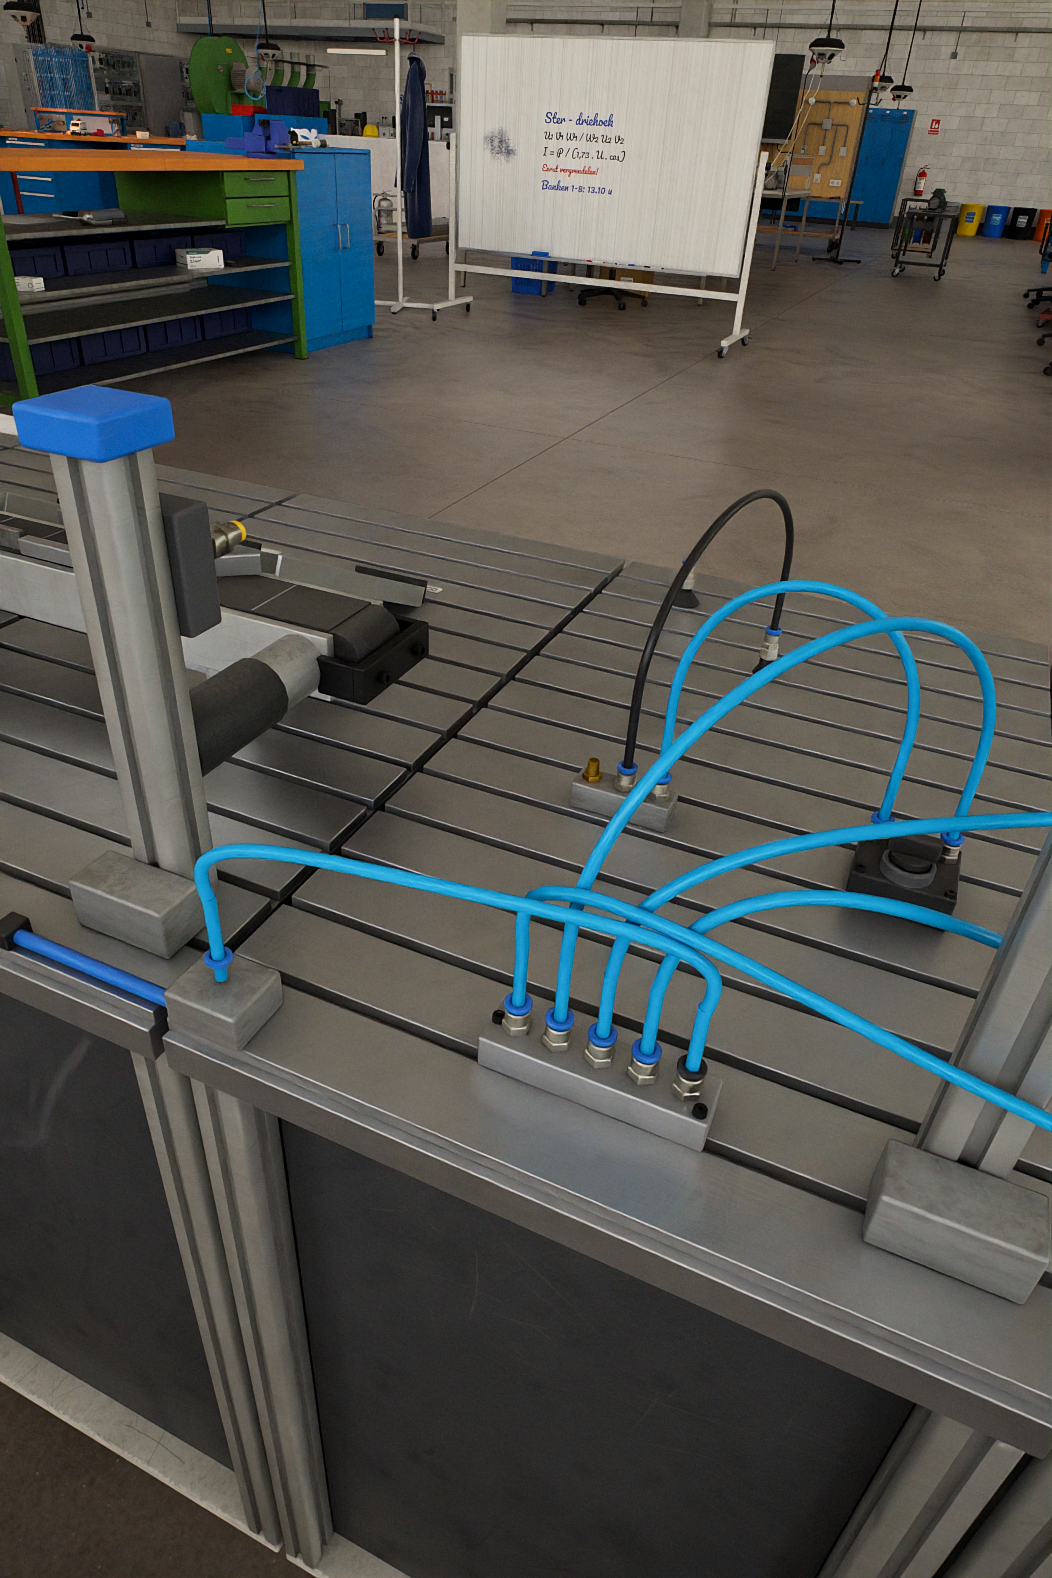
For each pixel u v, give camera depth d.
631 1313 0.482
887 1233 0.373
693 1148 0.412
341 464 3.812
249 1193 0.524
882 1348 0.356
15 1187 0.747
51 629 0.796
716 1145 0.419
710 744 0.695
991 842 0.619
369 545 0.992
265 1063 0.442
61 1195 0.716
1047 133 17.011
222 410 4.425
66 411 0.375
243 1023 0.439
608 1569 0.641
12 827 0.575
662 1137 0.418
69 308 4.535
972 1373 0.347
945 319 8.198
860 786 0.658
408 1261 0.549
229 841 0.574
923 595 2.969
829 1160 0.412
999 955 0.353
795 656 0.388
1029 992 0.331
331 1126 0.436
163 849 0.496
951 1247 0.363
